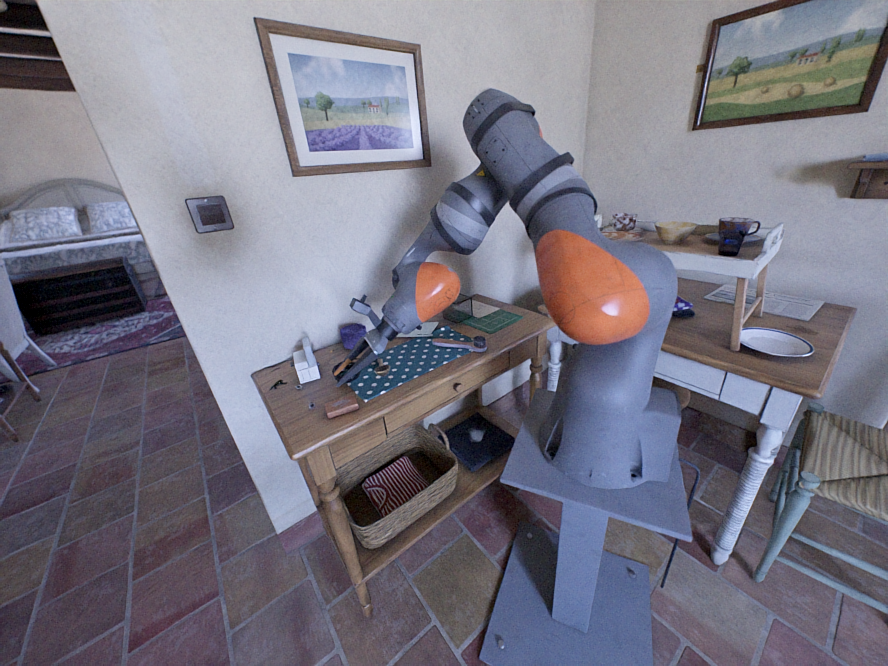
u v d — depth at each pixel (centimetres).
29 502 155.6
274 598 113.0
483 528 130.1
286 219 94.8
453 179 125.7
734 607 102.0
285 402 84.7
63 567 127.0
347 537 88.6
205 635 104.9
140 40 68.6
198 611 111.1
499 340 106.6
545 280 57.7
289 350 105.9
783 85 110.3
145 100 71.5
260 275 94.8
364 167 102.6
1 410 195.7
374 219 111.0
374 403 81.8
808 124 109.1
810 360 87.0
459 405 165.4
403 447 136.5
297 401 84.7
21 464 178.6
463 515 135.5
